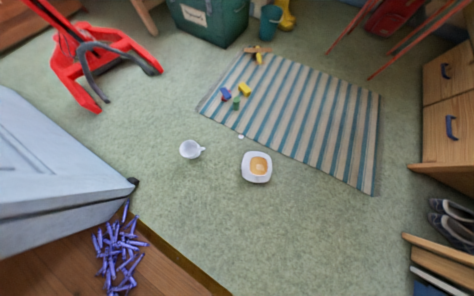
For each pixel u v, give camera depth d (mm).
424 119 629
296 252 432
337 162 545
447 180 501
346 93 689
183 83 682
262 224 459
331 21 957
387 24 807
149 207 466
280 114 623
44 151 359
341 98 674
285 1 759
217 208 473
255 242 439
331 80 719
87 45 540
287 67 744
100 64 634
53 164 334
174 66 725
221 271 408
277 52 800
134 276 396
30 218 244
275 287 398
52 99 620
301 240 445
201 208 471
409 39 747
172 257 414
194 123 597
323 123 613
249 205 480
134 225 438
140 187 489
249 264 416
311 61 781
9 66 692
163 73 703
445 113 561
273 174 524
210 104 630
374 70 775
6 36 687
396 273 419
